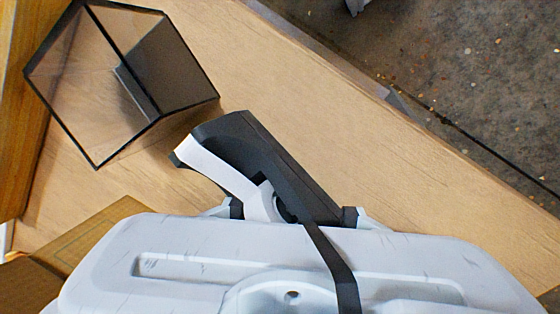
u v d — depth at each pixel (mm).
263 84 217
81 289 109
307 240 146
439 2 922
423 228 221
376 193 222
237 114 203
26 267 201
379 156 211
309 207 197
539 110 946
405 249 142
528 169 1016
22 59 227
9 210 342
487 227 206
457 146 1058
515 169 1028
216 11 208
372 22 997
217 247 137
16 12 200
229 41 213
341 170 224
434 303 96
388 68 1034
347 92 201
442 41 957
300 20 1063
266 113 225
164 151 269
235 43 213
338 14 1019
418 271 127
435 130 1061
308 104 213
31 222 379
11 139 272
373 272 125
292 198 198
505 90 954
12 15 200
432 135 209
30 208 368
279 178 200
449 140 1059
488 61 939
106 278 114
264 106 224
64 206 345
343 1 1000
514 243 204
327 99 207
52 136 307
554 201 1028
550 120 946
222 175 193
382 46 1014
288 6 1058
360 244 144
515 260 209
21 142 285
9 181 309
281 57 206
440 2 921
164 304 103
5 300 172
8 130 262
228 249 136
